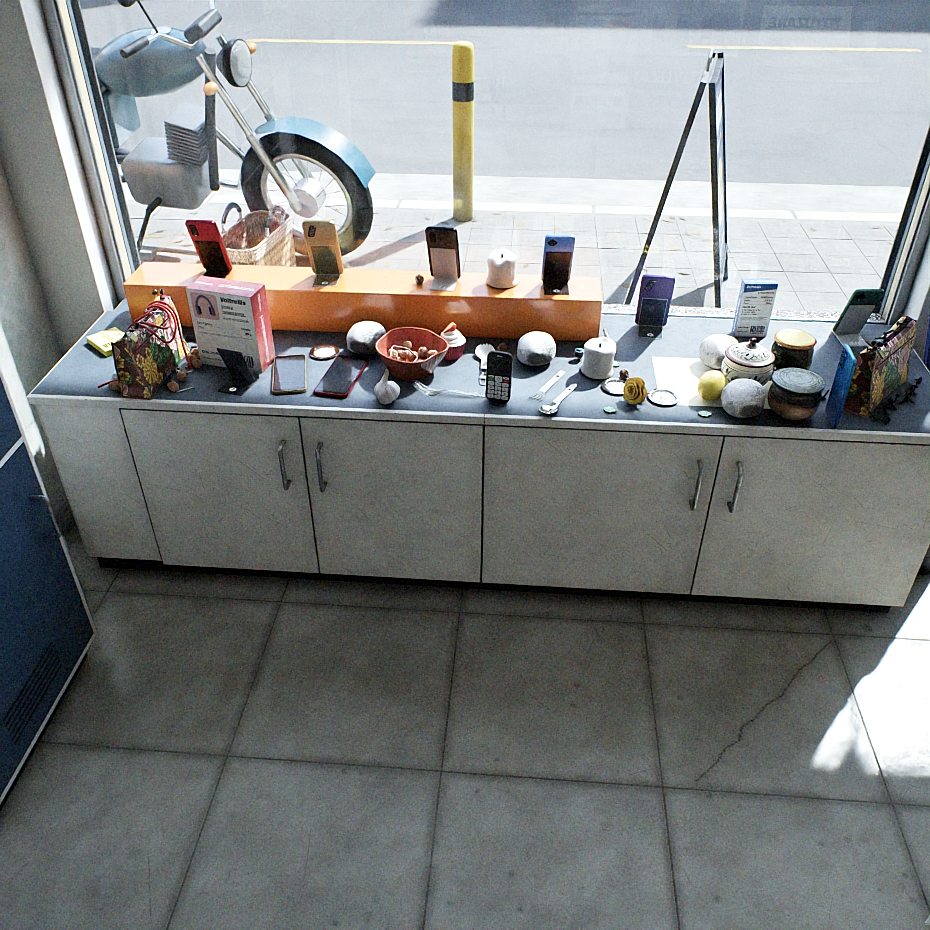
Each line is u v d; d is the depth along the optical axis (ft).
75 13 6.743
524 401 6.159
